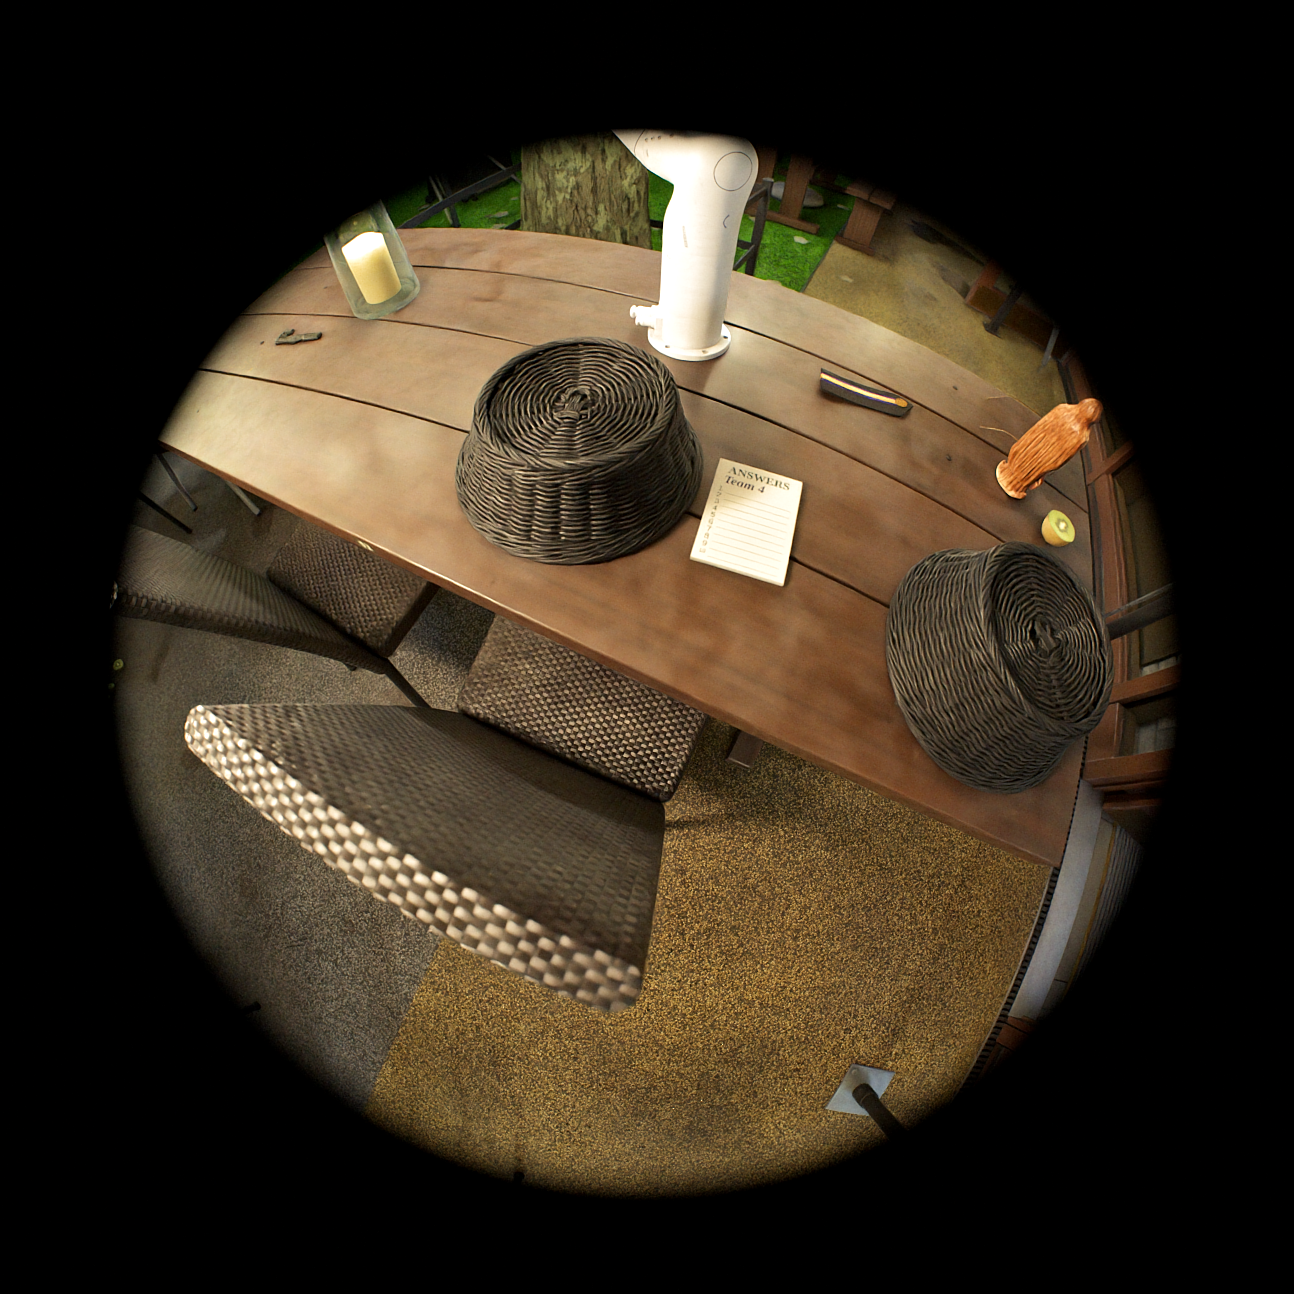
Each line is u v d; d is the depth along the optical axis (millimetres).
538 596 448
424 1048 904
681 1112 876
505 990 970
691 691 424
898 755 410
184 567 455
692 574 459
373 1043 894
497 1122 846
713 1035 948
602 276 624
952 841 1094
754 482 488
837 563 469
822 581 461
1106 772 1039
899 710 423
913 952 1006
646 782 688
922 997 965
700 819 1110
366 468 495
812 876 1071
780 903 1051
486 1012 949
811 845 1094
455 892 224
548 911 237
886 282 1902
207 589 446
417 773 347
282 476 495
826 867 1078
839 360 573
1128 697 1041
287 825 228
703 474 497
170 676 1165
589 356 464
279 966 933
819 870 1075
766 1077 908
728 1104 884
